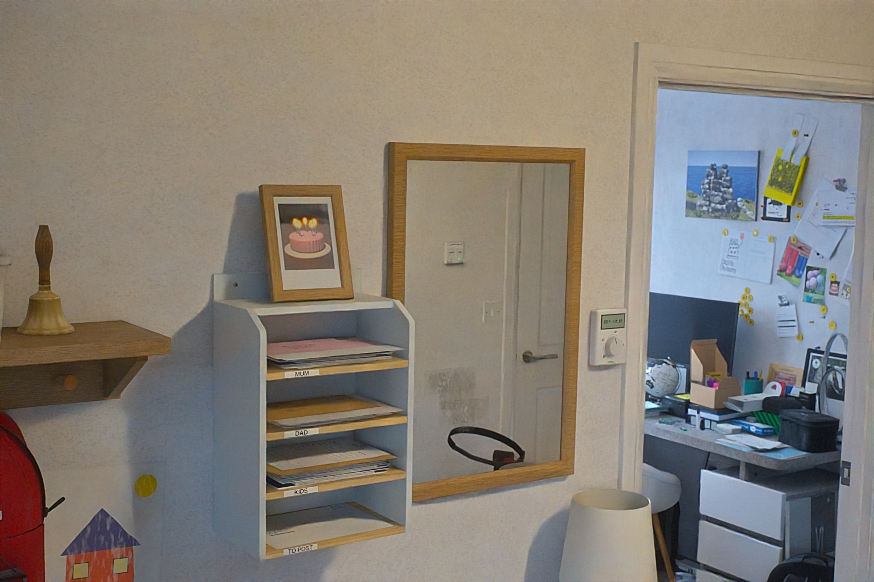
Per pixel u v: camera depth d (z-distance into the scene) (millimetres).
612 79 2430
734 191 5133
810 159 4815
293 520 2039
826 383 4759
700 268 5341
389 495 2060
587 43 2382
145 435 1931
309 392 2091
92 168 1837
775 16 2692
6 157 1762
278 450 2017
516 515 2401
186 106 1914
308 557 2131
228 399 1936
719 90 2653
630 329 2511
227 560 2039
